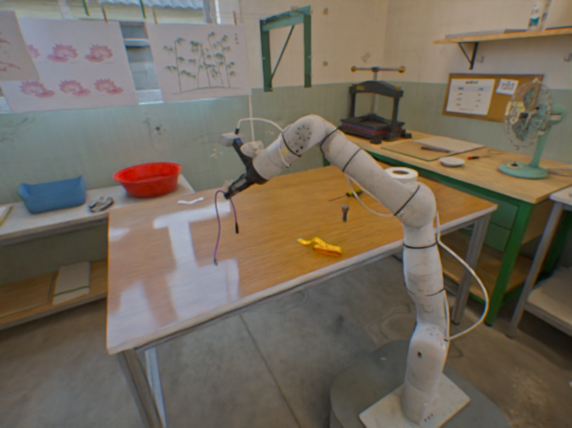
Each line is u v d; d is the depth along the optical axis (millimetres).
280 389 1380
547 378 1411
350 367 1138
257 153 814
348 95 2625
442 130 2324
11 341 1659
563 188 1414
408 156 1890
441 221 1252
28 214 1623
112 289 915
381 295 1910
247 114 2248
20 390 1411
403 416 973
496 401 1320
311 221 1273
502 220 1476
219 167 2289
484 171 1615
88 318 1791
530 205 1356
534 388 1370
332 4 2266
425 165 1757
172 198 1518
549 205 1567
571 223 1702
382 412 984
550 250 1888
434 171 1714
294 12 1767
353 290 1956
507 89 1877
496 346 1565
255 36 2081
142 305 852
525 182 1464
